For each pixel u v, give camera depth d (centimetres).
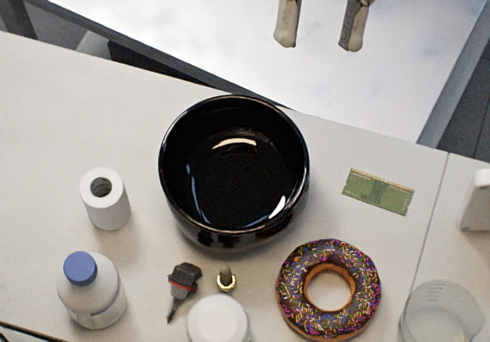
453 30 153.8
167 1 156.5
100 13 156.2
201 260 131.3
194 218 124.0
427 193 133.1
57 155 135.9
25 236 132.8
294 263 127.6
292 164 132.9
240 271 130.7
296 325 126.0
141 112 137.3
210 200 132.8
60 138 136.6
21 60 140.0
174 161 132.3
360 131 135.8
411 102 150.7
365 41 153.7
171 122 136.8
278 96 151.5
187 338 128.4
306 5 155.7
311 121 136.3
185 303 129.7
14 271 131.5
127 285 130.6
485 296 129.0
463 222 128.7
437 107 194.7
